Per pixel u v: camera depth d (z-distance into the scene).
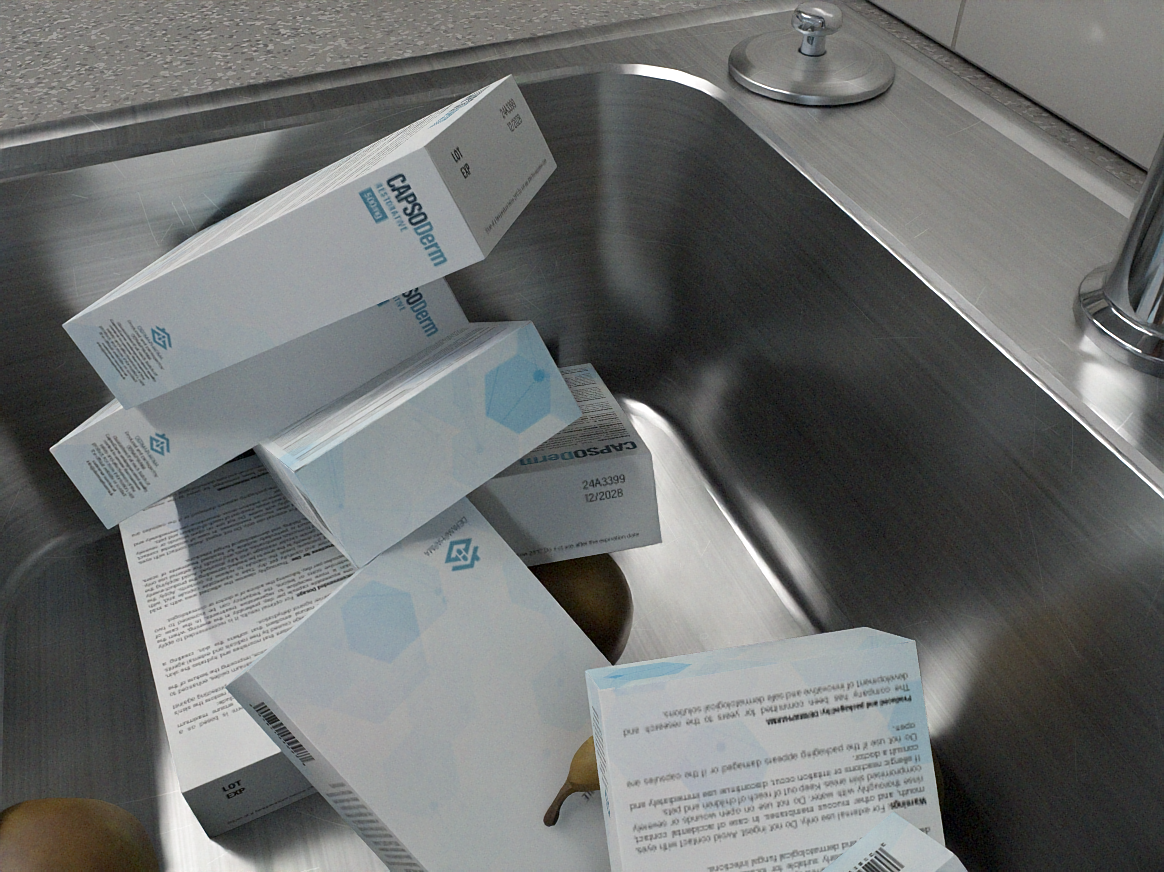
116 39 0.454
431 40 0.446
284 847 0.353
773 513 0.433
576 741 0.307
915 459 0.331
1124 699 0.266
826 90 0.387
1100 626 0.269
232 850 0.352
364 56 0.435
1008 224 0.326
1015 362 0.279
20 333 0.396
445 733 0.288
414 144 0.284
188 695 0.358
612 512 0.354
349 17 0.468
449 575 0.306
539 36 0.438
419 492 0.300
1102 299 0.281
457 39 0.447
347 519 0.292
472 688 0.297
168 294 0.313
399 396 0.306
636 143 0.439
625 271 0.479
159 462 0.355
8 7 0.487
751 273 0.407
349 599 0.288
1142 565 0.252
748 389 0.430
